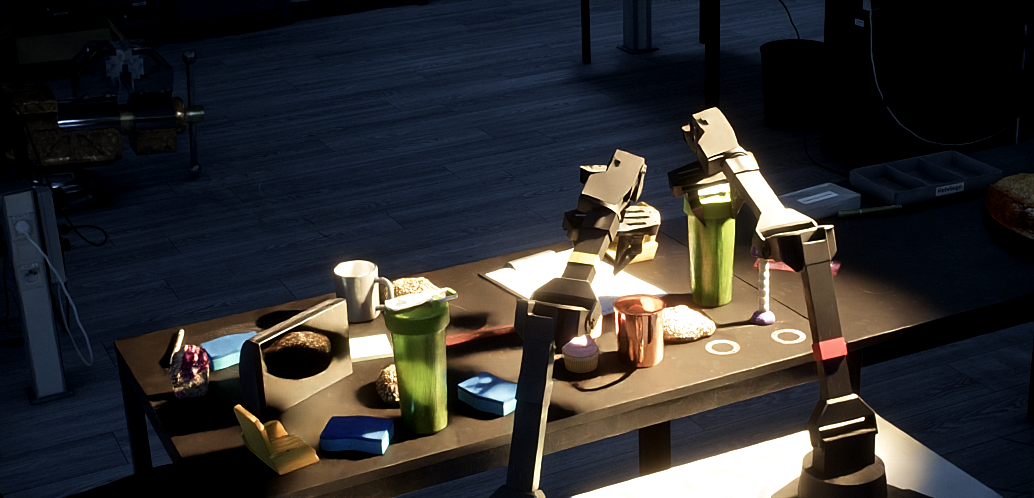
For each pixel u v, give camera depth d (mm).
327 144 6260
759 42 7459
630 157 2354
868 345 2668
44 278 4125
